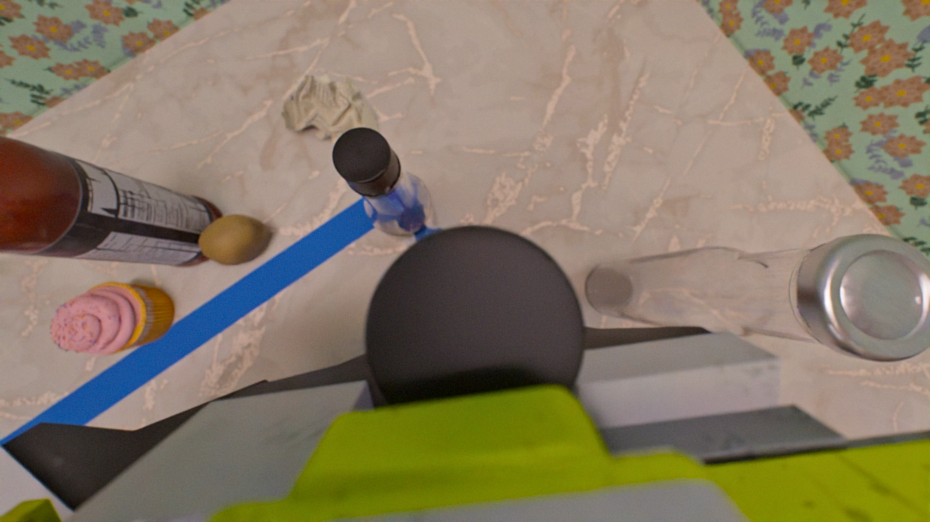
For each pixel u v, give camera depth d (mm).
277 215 296
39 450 95
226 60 309
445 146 305
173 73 307
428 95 309
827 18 254
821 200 305
